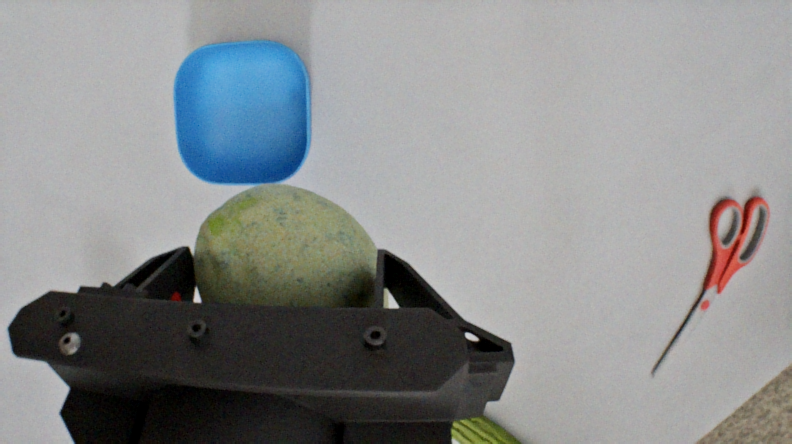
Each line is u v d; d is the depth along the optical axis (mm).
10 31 305
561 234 364
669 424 443
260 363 85
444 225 363
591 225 361
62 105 329
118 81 324
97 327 88
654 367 413
